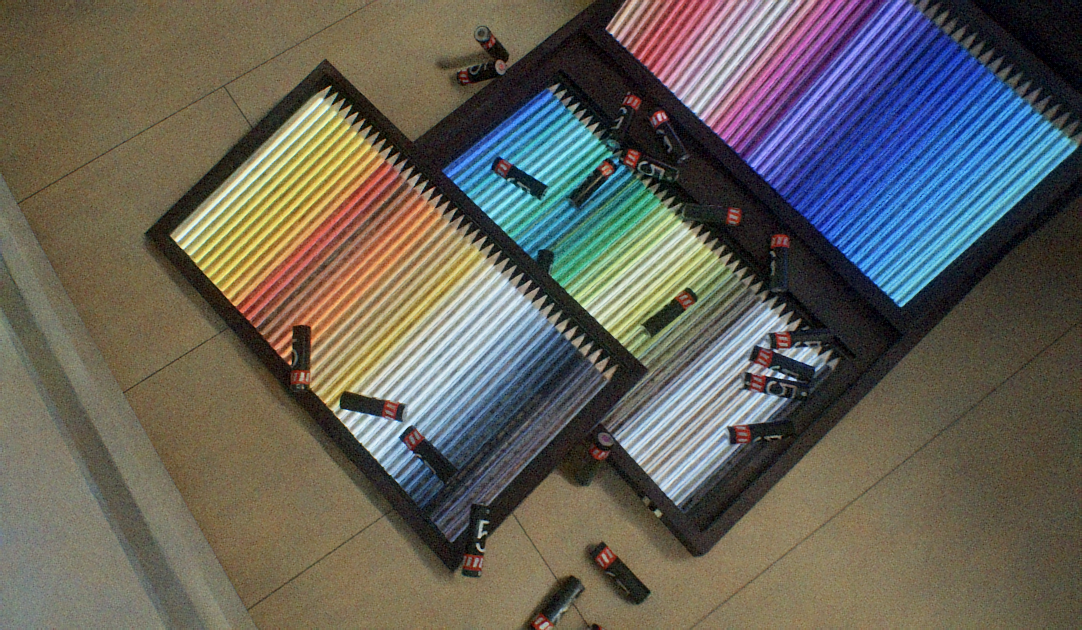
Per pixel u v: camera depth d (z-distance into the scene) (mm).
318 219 708
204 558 626
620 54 764
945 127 651
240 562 658
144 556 540
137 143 762
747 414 684
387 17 805
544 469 648
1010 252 744
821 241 712
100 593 457
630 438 683
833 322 708
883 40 661
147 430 687
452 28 803
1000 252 713
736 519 646
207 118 771
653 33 745
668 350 699
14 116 769
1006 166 636
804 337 690
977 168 645
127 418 661
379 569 658
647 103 766
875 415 699
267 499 672
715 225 742
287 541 663
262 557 659
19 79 780
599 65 777
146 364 703
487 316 682
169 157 759
